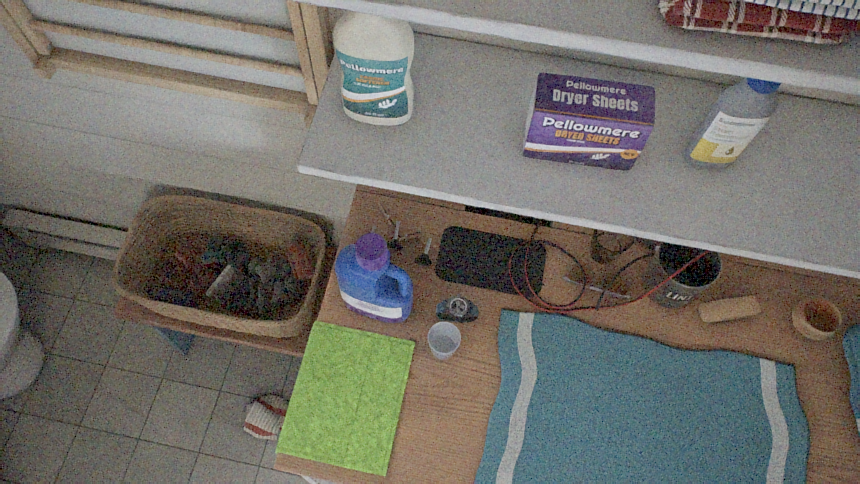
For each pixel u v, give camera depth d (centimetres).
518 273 144.3
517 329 138.7
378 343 137.3
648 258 146.6
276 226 199.8
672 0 66.4
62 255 244.6
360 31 88.7
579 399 132.6
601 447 128.6
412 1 69.1
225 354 229.0
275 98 134.2
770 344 138.3
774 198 100.9
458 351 137.1
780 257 96.9
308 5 108.3
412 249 147.1
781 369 135.4
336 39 91.4
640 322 140.2
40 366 225.2
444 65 111.4
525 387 133.5
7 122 177.2
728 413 131.7
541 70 111.1
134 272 184.3
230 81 136.0
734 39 67.2
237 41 125.2
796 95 109.6
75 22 130.7
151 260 191.6
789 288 143.8
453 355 136.7
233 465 213.3
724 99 90.7
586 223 99.8
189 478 211.5
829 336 134.6
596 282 144.0
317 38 114.8
